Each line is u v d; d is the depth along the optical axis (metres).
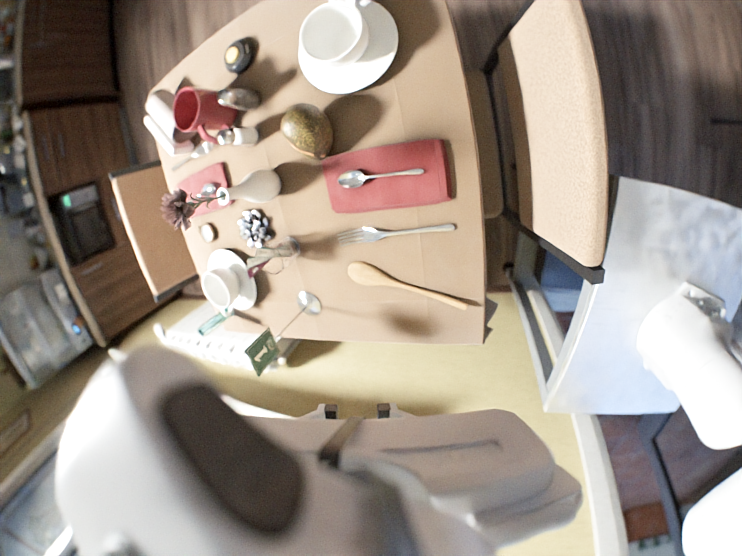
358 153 0.374
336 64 0.276
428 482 0.086
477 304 0.442
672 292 0.271
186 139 0.441
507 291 1.093
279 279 0.559
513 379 0.671
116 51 1.073
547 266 0.758
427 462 0.104
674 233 0.237
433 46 0.274
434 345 0.892
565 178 0.273
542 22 0.184
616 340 0.344
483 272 0.413
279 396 0.799
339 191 0.413
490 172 0.579
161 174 0.593
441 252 0.421
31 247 1.050
